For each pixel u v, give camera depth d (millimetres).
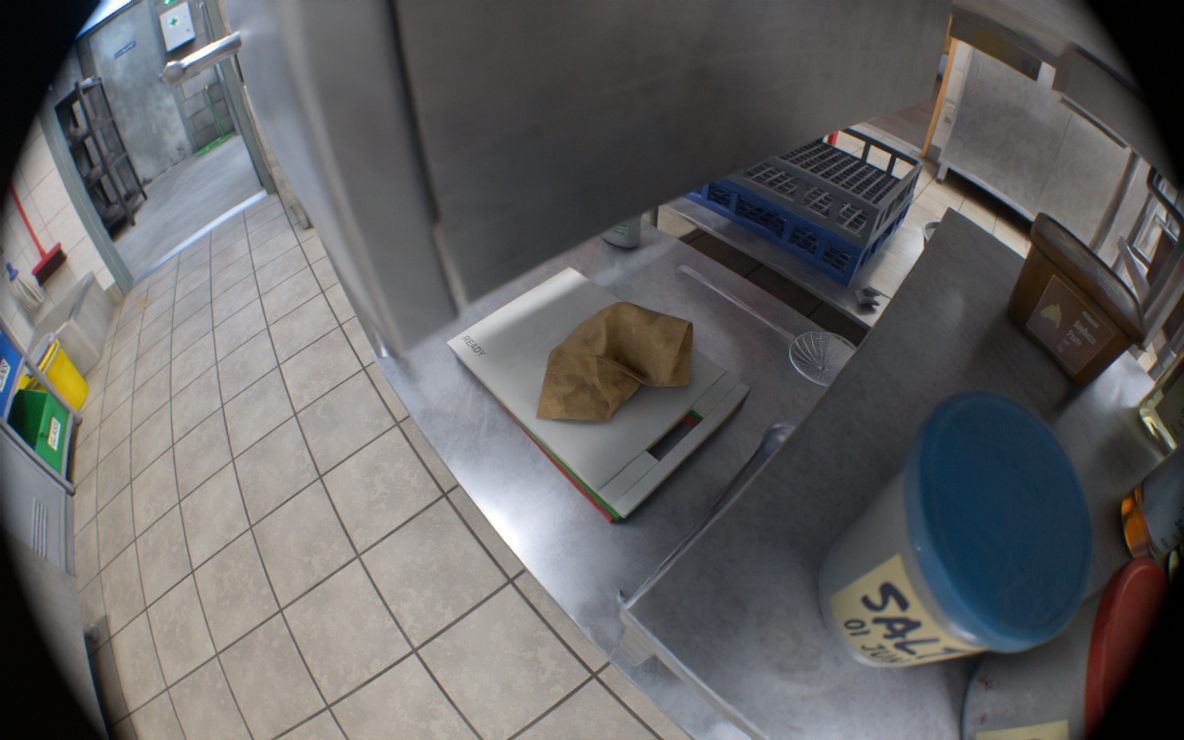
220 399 894
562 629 605
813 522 209
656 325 574
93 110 1646
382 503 738
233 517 694
